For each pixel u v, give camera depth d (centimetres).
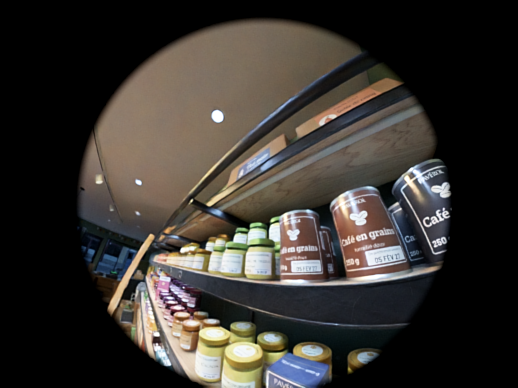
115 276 270.2
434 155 17.9
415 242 12.9
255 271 20.5
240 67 44.7
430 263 7.8
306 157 24.9
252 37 33.6
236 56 40.4
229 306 50.1
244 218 53.4
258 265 20.9
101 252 370.5
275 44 35.9
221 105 61.0
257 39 34.3
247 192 35.7
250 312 40.6
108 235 417.9
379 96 14.3
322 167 27.1
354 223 13.3
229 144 84.2
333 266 21.7
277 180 30.8
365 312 7.3
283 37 33.2
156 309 46.7
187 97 55.2
